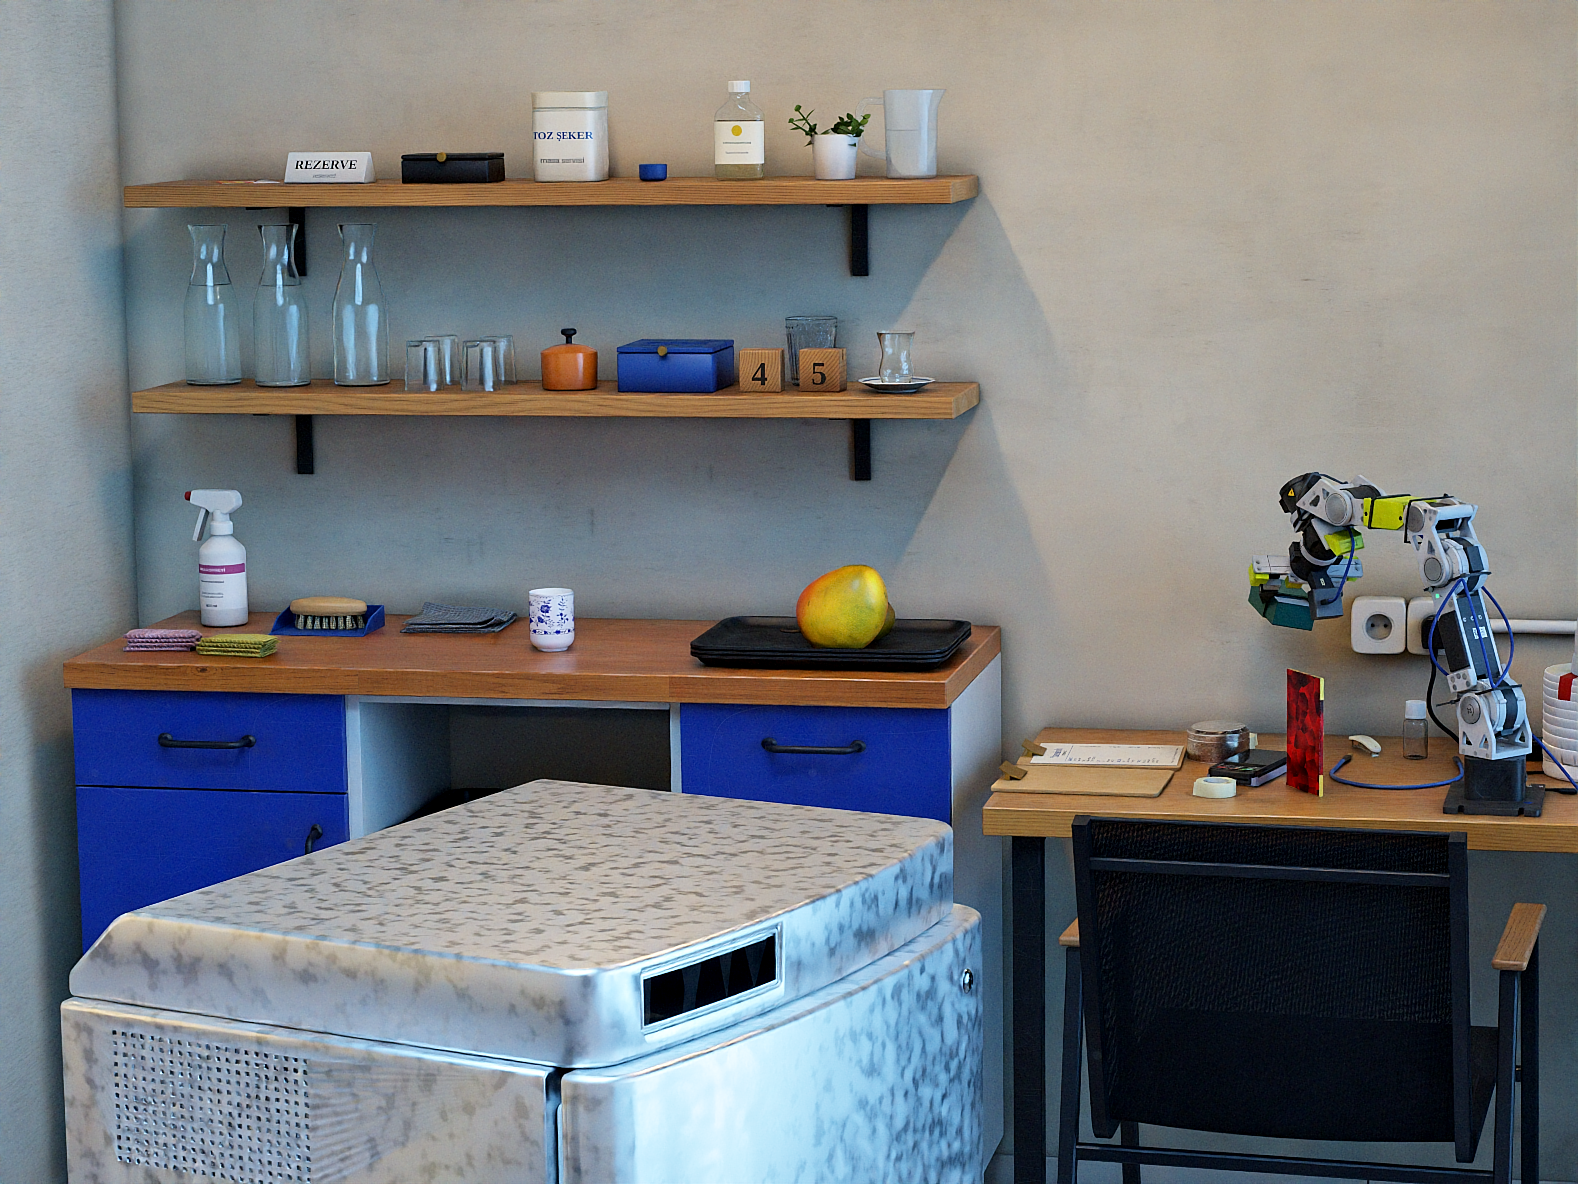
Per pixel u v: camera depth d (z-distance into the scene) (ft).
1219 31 17.868
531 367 18.827
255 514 19.251
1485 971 18.284
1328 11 17.748
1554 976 18.218
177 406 18.414
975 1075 12.736
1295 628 18.224
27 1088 18.170
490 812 13.061
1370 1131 15.087
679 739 17.408
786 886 11.863
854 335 18.459
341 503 19.145
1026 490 18.397
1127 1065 15.276
